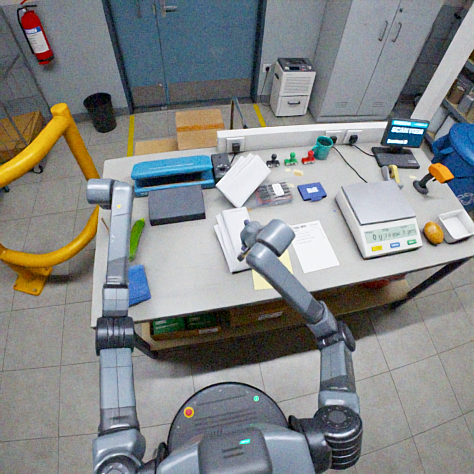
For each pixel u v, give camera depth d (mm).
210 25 2385
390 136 1296
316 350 1689
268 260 693
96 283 970
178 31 2377
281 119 2940
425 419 1463
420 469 1317
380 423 1459
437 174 1154
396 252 1075
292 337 1729
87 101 2550
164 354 1641
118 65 2431
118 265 779
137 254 1040
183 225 1119
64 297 1794
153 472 472
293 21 2383
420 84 3178
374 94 2718
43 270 1856
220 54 2641
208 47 2559
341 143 1439
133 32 2296
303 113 2943
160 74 2695
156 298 952
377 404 1517
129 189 827
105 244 1057
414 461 1341
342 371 699
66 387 1496
